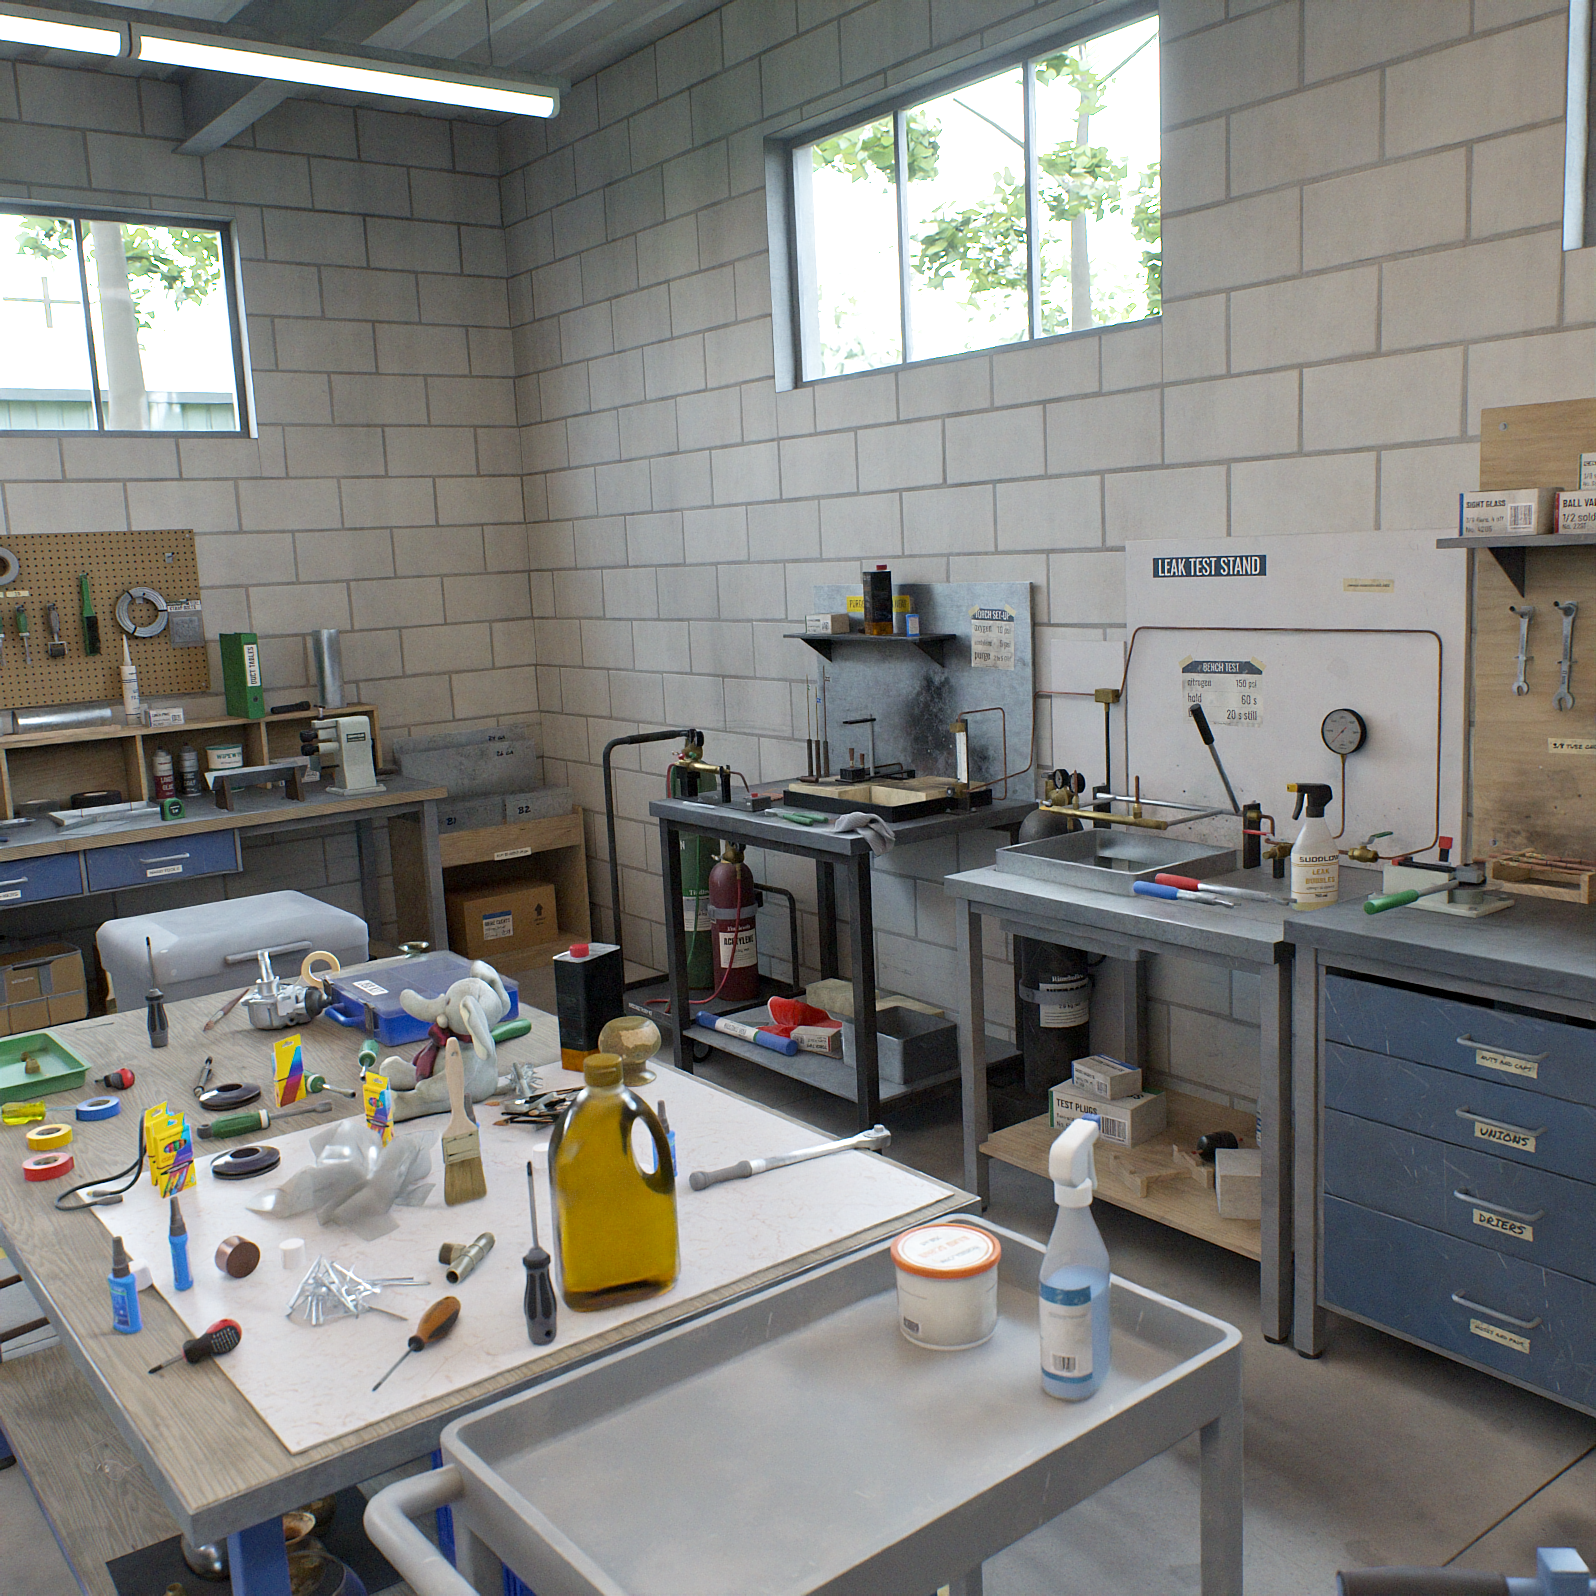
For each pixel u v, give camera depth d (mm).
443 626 6408
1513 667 3242
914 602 4684
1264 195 3582
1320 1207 3032
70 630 5527
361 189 6026
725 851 5231
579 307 6019
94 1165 2279
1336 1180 2988
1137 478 3984
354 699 6207
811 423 4994
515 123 6214
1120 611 4086
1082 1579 2478
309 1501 1493
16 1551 2682
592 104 5755
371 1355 1683
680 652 5779
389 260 6121
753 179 5060
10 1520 2772
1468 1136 2755
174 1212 1854
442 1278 1856
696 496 5559
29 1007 5009
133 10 3903
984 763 4537
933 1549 1300
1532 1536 2529
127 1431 1598
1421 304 3318
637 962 6343
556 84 4622
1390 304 3374
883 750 4892
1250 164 3600
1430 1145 2817
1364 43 3341
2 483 5367
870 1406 1573
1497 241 3173
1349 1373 3038
